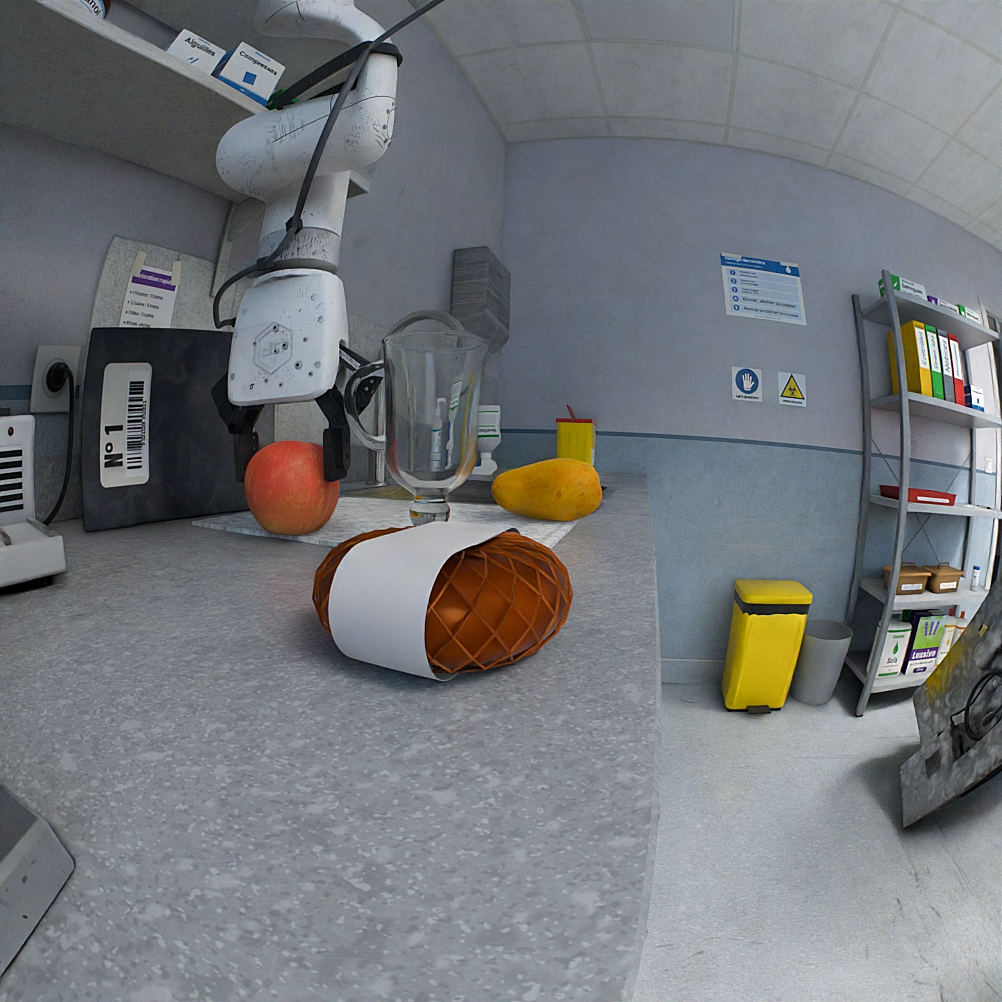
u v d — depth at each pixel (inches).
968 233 45.92
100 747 2.62
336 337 13.03
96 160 9.52
